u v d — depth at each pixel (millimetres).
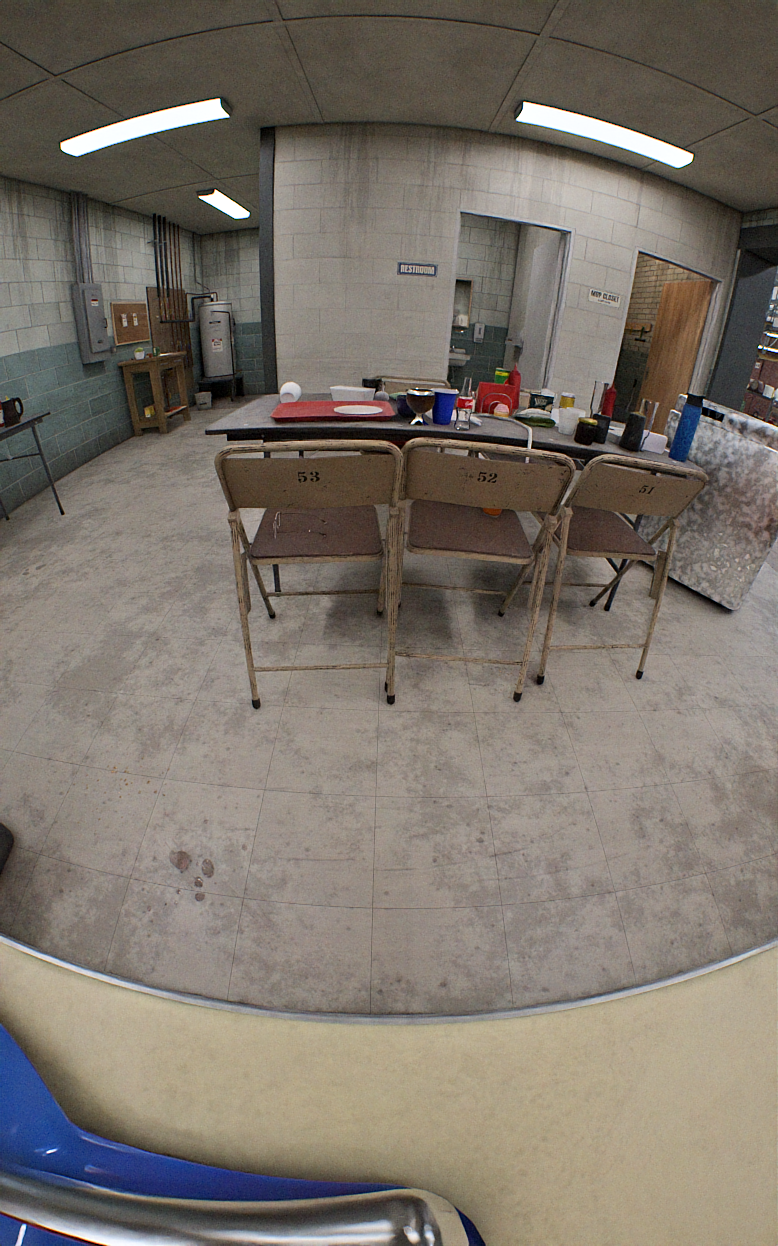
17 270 1826
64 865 811
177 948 720
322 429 1236
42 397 2592
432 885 896
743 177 1318
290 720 1260
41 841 844
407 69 1073
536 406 1687
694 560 1886
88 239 2368
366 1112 64
